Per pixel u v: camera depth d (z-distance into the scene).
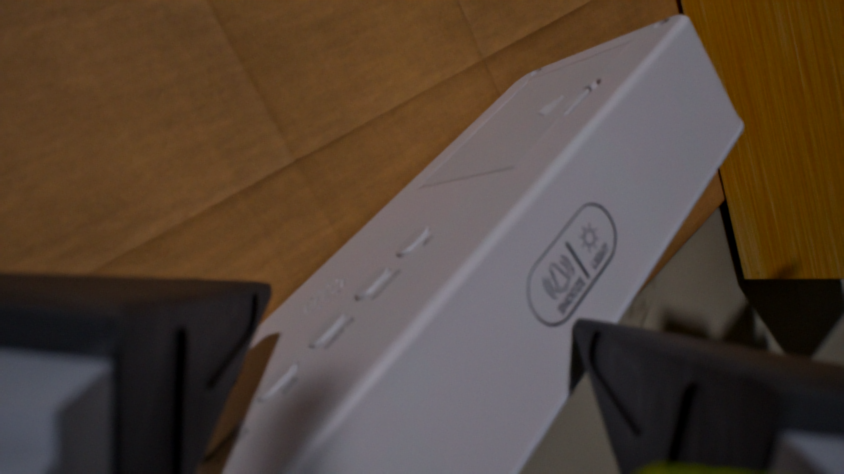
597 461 0.214
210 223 0.136
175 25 0.134
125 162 0.126
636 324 0.231
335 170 0.155
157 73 0.131
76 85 0.122
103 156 0.124
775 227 0.253
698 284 0.258
